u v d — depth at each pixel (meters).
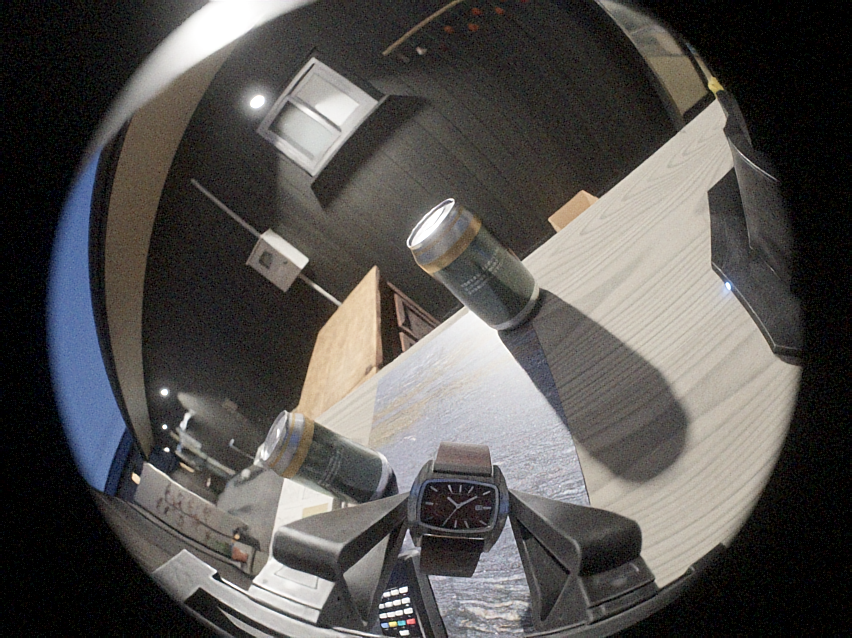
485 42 1.087
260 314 2.264
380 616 0.126
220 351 2.564
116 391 2.091
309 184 1.615
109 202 0.833
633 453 0.123
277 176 1.592
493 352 0.276
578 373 0.190
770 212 0.053
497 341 0.281
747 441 0.061
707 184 0.150
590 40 0.942
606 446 0.141
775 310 0.065
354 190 1.685
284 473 0.206
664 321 0.151
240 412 3.256
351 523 0.070
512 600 0.106
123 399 2.293
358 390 0.458
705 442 0.087
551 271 0.279
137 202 1.228
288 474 0.207
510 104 1.334
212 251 1.889
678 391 0.120
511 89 1.272
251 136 1.399
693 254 0.148
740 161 0.064
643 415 0.132
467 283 0.234
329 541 0.055
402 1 0.899
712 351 0.109
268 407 3.107
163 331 2.438
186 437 3.345
